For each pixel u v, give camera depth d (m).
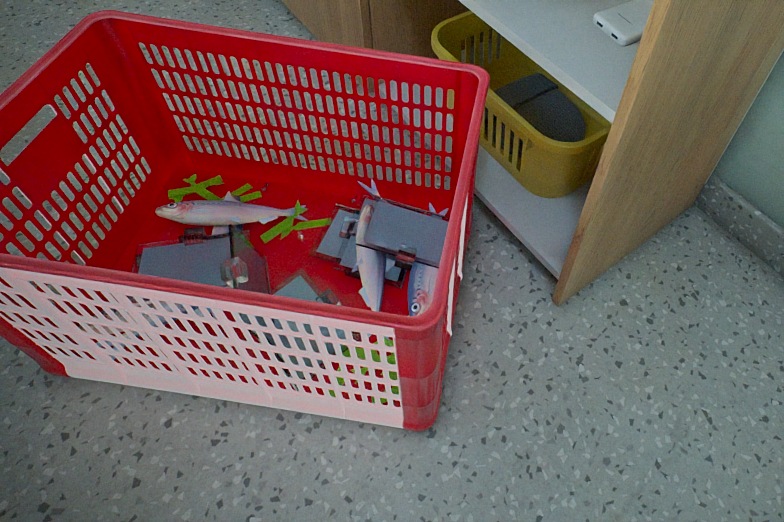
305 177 1.074
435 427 0.848
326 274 0.982
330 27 1.206
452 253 0.623
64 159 0.812
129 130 0.940
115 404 0.828
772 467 0.855
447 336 0.912
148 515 0.744
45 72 0.759
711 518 0.802
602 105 0.679
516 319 0.975
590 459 0.838
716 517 0.804
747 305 1.035
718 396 0.919
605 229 0.878
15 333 0.733
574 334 0.967
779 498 0.828
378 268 0.944
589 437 0.859
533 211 1.020
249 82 0.905
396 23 1.121
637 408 0.894
